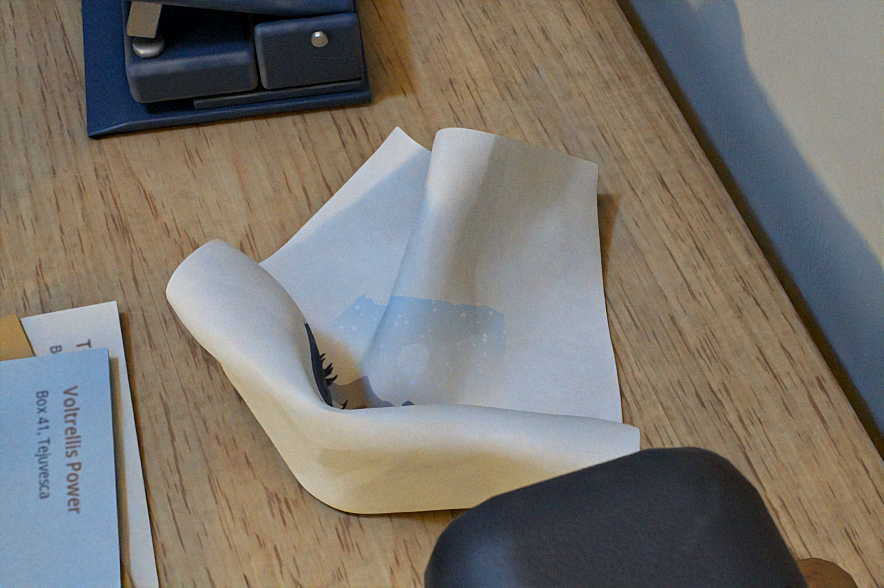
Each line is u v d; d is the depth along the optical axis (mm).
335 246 696
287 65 724
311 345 636
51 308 688
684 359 667
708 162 720
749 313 678
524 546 120
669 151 723
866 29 616
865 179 648
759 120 723
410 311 646
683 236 699
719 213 705
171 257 700
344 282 690
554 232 681
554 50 756
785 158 709
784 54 684
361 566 623
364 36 764
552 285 678
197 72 720
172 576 623
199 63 718
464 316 656
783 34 680
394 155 693
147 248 703
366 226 695
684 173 717
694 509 122
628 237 700
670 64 799
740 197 764
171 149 731
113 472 636
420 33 764
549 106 739
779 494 634
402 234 693
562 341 670
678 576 119
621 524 121
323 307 683
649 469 124
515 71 750
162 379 668
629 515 122
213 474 645
